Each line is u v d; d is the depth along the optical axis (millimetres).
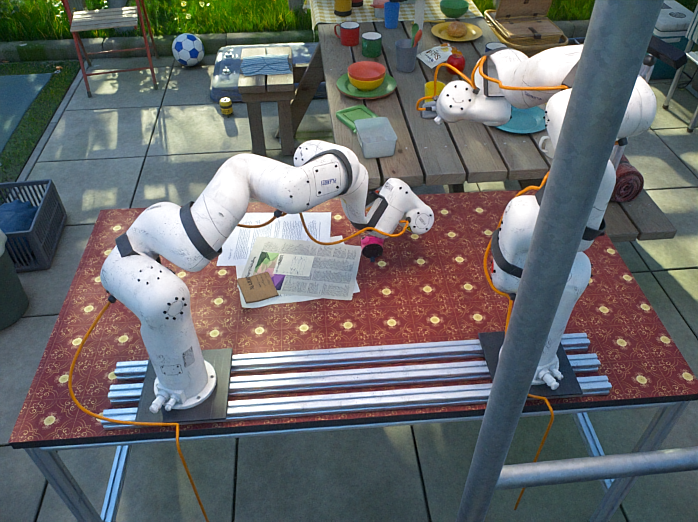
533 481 948
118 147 3348
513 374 730
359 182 1217
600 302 1439
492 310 1419
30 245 2484
